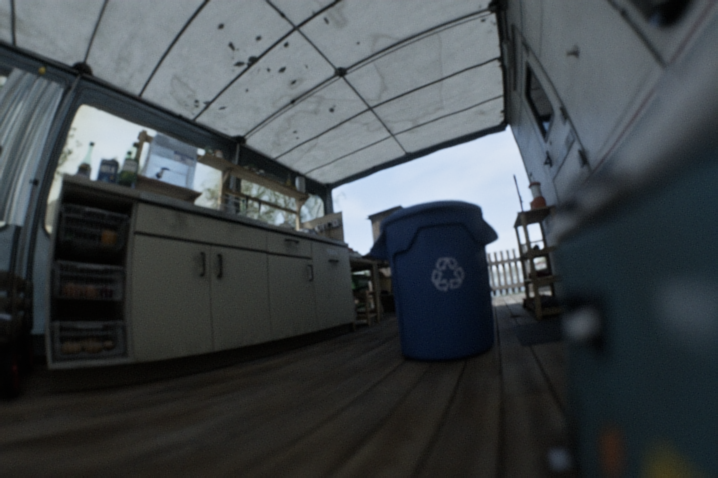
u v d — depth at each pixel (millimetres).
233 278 1287
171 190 1383
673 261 87
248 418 596
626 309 152
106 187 739
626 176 130
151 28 893
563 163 1183
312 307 1821
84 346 651
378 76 1717
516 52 1257
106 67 987
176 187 1361
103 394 572
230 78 1465
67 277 827
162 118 1549
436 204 1067
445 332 1028
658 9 190
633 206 130
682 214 75
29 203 699
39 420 285
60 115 825
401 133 2489
